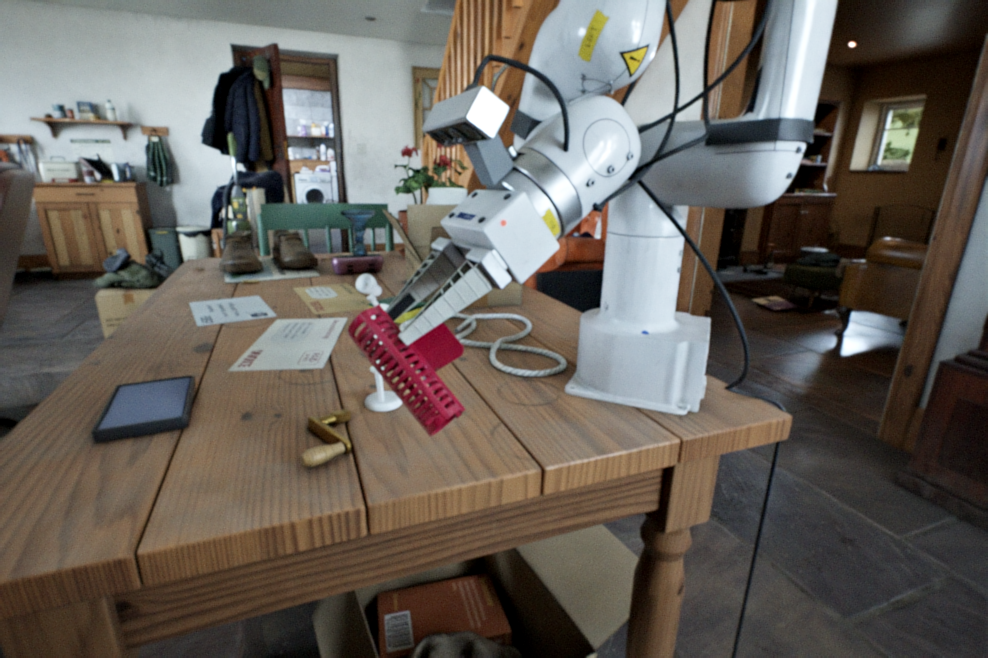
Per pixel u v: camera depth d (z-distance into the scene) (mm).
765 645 1126
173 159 4806
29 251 4612
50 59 4294
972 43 4879
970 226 1689
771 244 5529
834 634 1157
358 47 5097
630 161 407
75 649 369
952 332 1772
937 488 1620
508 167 390
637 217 511
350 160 5370
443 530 473
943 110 5406
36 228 4583
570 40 399
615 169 397
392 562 462
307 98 9234
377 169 5494
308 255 1168
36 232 4591
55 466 414
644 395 535
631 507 556
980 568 1361
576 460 437
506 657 906
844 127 6303
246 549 349
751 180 441
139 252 4572
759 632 1157
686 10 2757
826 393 2442
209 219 5055
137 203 4457
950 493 1586
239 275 1109
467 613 1026
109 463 419
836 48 5170
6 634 349
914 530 1504
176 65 4612
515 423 498
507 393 565
